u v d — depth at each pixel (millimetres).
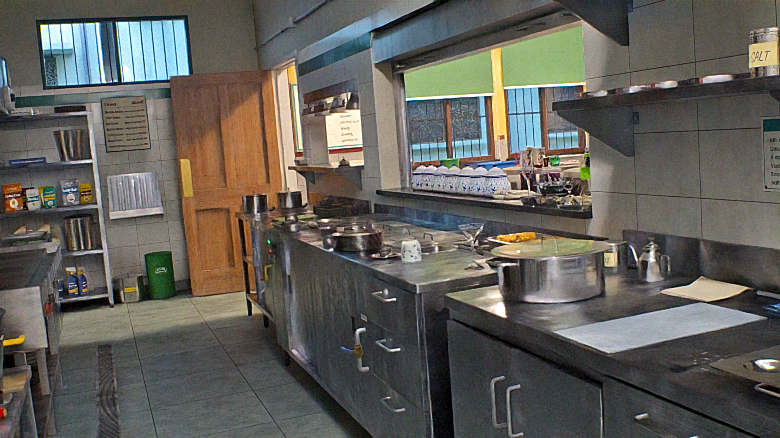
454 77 8606
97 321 6515
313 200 6304
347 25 5118
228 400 4199
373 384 2986
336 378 3577
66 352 5521
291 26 6275
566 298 2125
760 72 1793
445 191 4075
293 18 6274
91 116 6871
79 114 6835
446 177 4070
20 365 2959
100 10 7252
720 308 1916
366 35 4788
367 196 5115
